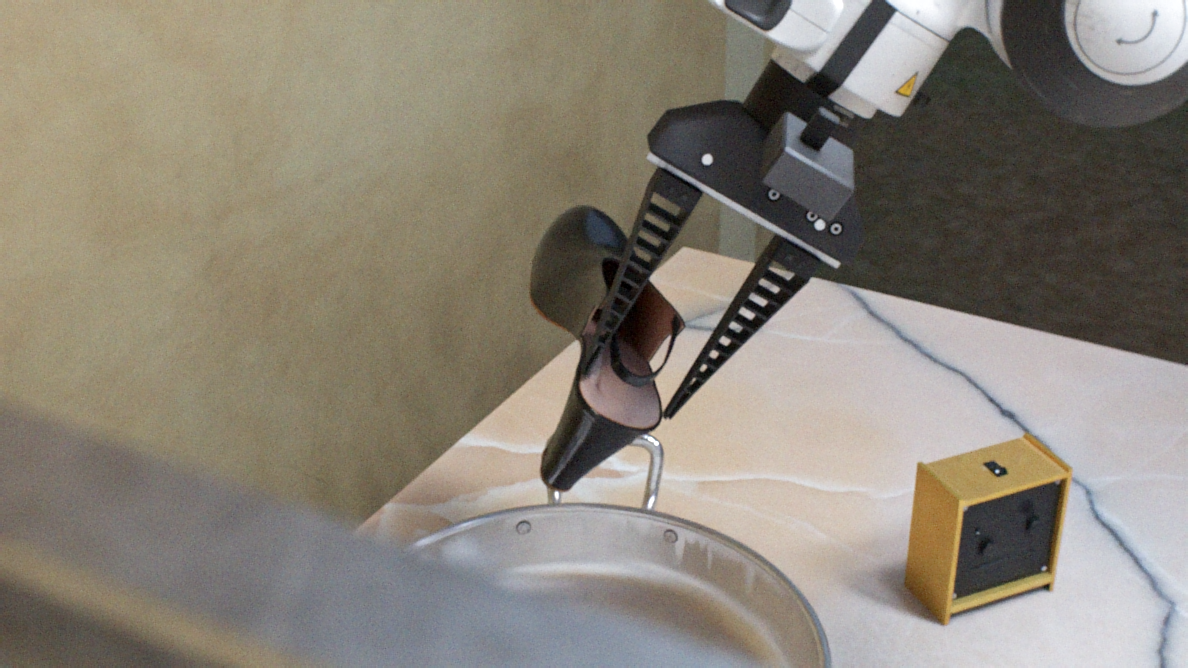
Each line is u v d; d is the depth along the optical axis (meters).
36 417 0.119
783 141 0.795
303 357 1.939
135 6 1.570
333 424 2.026
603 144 2.452
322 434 2.011
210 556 0.104
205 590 0.101
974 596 1.132
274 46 1.758
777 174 0.796
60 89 1.515
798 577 1.177
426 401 2.200
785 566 1.189
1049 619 1.134
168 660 0.100
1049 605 1.148
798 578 1.176
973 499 1.083
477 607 0.100
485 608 0.099
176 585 0.102
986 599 1.134
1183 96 0.748
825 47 0.823
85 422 1.651
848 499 1.261
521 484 1.282
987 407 1.377
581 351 0.945
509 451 1.323
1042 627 1.127
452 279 2.181
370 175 1.965
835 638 1.118
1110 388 1.402
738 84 2.819
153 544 0.105
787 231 0.877
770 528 1.229
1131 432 1.341
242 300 1.816
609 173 2.491
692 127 0.857
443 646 0.096
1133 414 1.366
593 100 2.392
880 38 0.818
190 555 0.104
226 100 1.714
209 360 1.793
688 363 1.444
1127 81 0.732
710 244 2.884
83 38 1.524
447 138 2.088
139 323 1.683
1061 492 1.122
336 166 1.903
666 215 0.892
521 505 1.257
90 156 1.568
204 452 1.825
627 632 0.097
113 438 1.692
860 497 1.264
